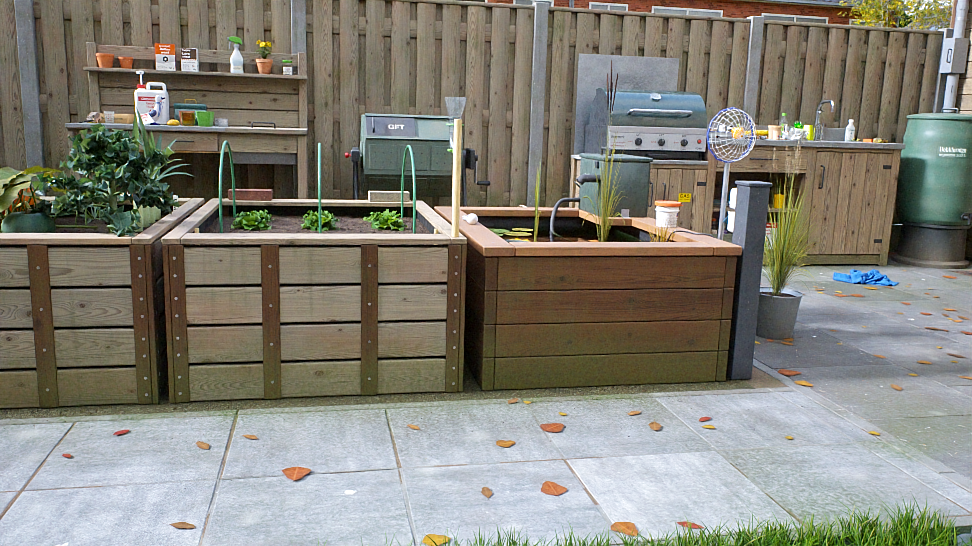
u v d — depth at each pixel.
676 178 5.679
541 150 6.088
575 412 2.845
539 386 3.081
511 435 2.618
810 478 2.368
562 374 3.091
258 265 2.779
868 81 6.559
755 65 6.306
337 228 3.605
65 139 5.430
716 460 2.472
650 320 3.123
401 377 2.961
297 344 2.859
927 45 6.607
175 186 5.630
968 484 2.360
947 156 5.942
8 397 2.695
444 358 2.990
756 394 3.099
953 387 3.263
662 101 5.656
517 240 3.595
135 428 2.577
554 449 2.517
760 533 2.037
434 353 2.970
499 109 5.989
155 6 5.401
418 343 2.950
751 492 2.264
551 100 6.056
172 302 2.737
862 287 5.281
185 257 2.725
